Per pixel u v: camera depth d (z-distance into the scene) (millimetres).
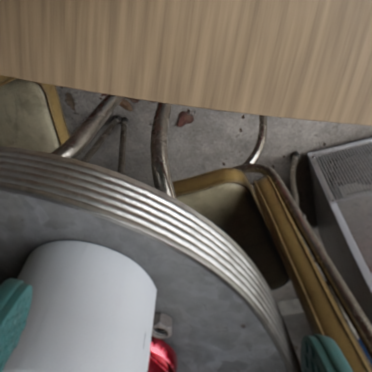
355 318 357
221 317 325
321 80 340
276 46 334
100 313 247
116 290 271
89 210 291
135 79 360
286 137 1109
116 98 512
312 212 1202
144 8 336
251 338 332
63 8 345
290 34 329
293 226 493
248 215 657
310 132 1095
